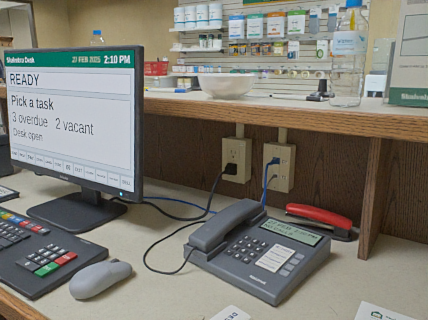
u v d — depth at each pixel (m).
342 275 0.634
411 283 0.612
